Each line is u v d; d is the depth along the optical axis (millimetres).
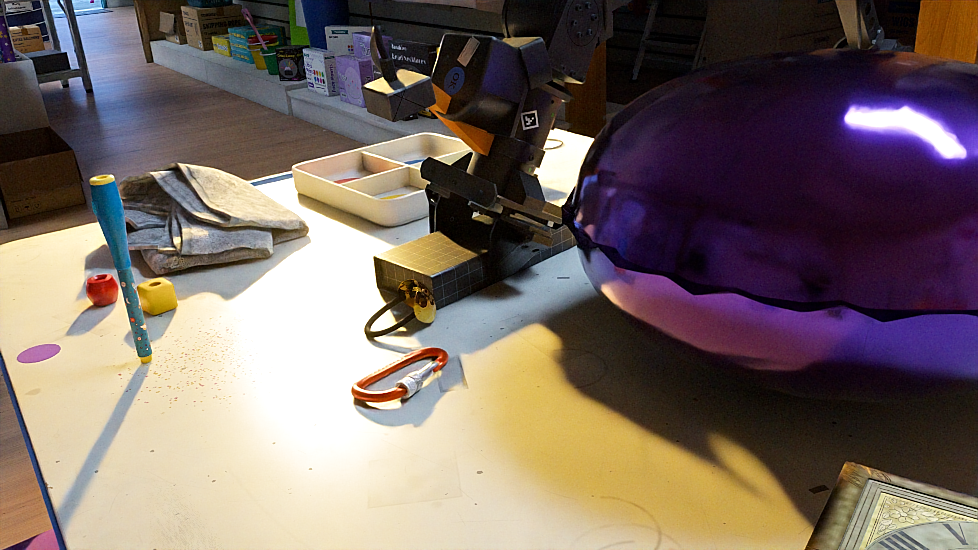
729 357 474
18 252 904
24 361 671
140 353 650
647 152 497
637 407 557
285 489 500
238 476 514
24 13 7732
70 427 577
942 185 416
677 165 476
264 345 671
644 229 481
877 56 517
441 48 713
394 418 563
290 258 840
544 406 565
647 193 483
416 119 3493
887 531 303
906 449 499
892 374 441
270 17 5556
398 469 511
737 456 502
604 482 488
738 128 466
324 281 782
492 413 561
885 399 473
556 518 462
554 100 742
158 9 6255
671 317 482
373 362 635
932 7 2188
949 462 485
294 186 1034
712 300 455
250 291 771
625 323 668
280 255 849
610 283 521
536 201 730
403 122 3458
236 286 784
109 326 721
